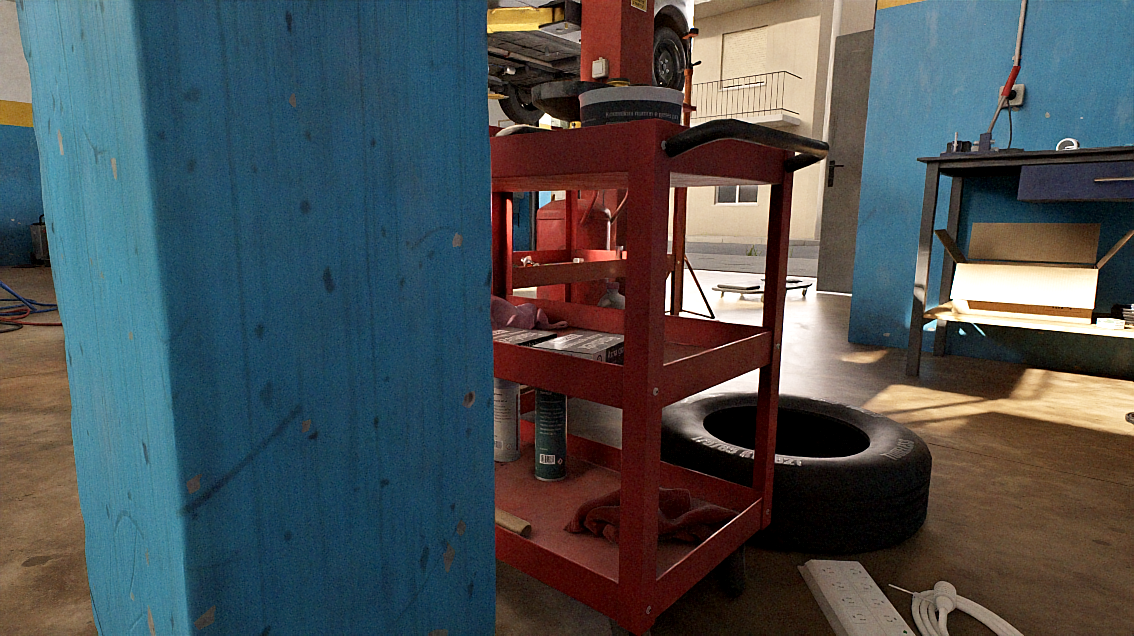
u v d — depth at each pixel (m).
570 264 1.751
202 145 0.423
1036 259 2.610
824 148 0.887
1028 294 2.324
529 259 2.221
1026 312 2.392
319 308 0.499
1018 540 1.272
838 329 3.627
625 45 3.225
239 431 0.463
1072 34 2.571
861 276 3.195
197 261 0.429
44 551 1.209
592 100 0.799
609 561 0.959
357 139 0.507
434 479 0.607
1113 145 2.529
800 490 1.166
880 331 3.167
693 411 1.526
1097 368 2.640
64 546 1.227
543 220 2.820
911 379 2.520
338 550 0.537
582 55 3.357
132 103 0.405
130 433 0.496
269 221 0.462
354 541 0.548
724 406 1.602
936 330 2.935
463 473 0.634
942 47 2.860
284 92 0.459
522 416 2.022
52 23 0.496
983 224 2.735
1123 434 1.902
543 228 2.826
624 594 0.803
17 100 7.368
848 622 0.952
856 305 3.227
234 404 0.458
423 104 0.550
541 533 1.042
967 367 2.730
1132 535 1.300
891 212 3.072
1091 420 2.030
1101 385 2.455
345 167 0.502
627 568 0.795
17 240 7.502
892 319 3.125
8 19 7.239
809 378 2.523
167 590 0.480
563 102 2.689
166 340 0.421
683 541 1.020
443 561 0.628
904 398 2.255
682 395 0.816
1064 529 1.320
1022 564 1.185
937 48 2.873
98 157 0.465
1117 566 1.184
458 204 0.591
